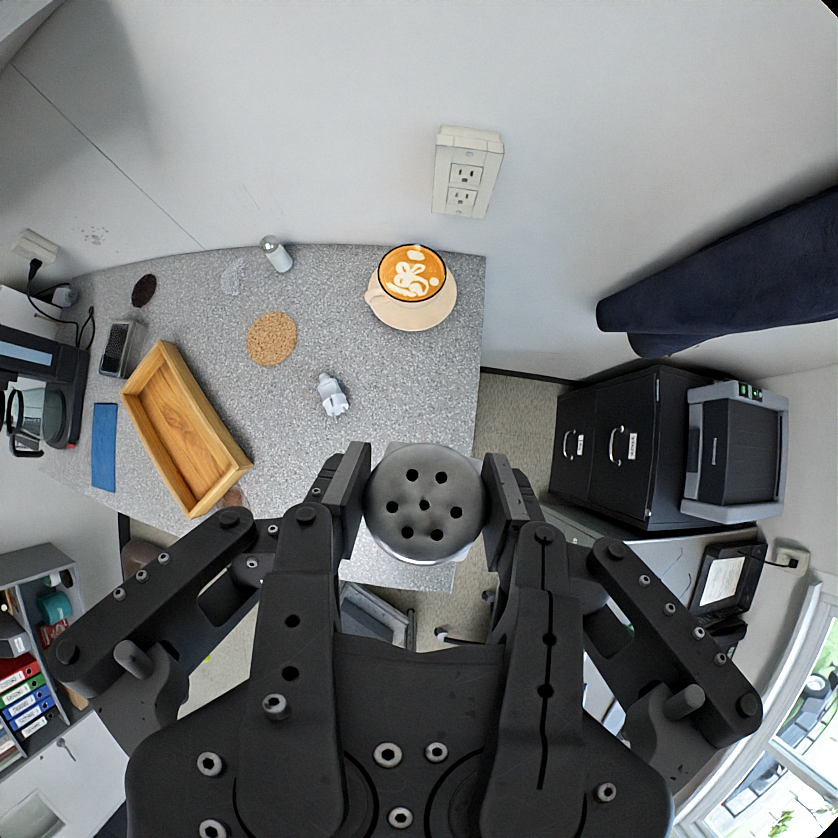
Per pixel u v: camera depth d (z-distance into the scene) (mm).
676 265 317
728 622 564
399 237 489
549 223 386
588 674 601
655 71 108
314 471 487
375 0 104
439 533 178
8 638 329
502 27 120
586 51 120
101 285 529
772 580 493
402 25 130
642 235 343
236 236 486
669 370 689
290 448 490
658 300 366
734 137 122
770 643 395
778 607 428
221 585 66
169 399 490
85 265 496
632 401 816
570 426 1231
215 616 57
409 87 202
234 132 246
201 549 55
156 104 168
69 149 165
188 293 516
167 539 1375
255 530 66
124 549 1238
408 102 222
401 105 226
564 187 307
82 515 1025
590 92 162
